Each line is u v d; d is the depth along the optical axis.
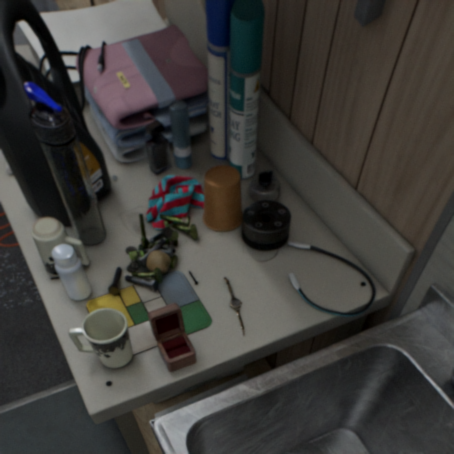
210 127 1.046
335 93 0.848
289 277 0.891
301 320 0.844
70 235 0.968
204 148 1.117
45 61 1.163
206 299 0.874
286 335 0.828
